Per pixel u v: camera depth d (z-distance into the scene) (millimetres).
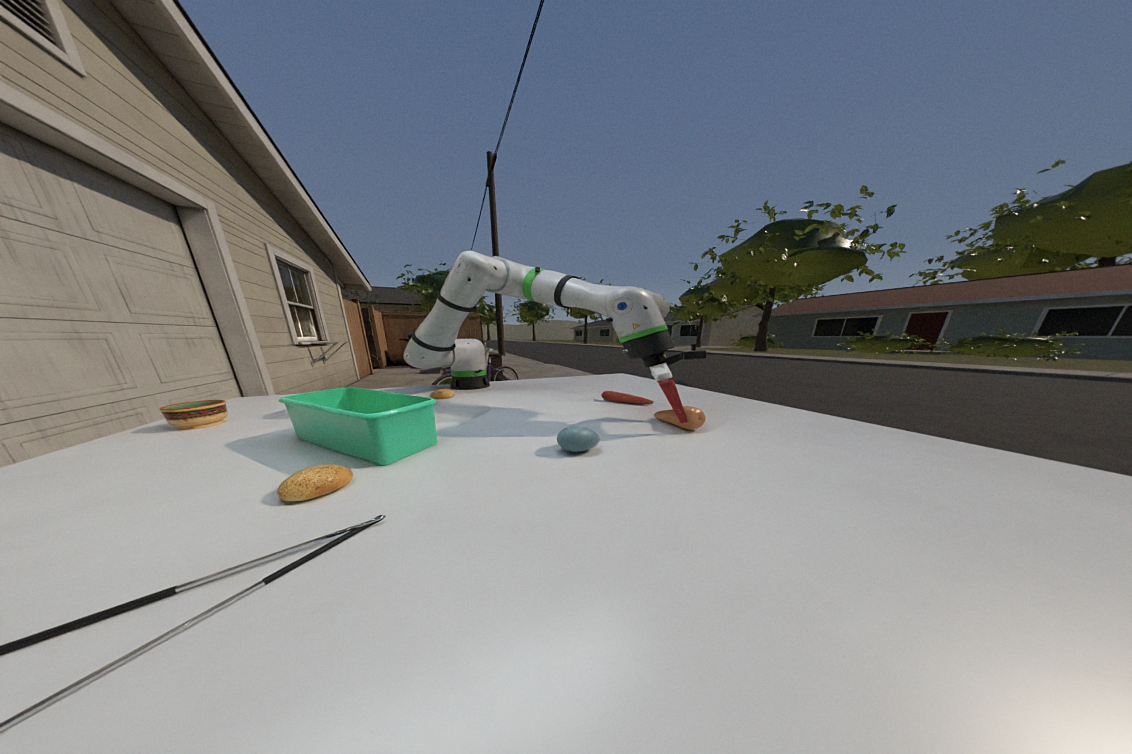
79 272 1327
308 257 3377
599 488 366
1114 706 150
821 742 137
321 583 226
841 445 508
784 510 319
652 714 147
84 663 171
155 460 451
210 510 321
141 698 154
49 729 142
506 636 186
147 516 311
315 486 339
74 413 1254
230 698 154
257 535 281
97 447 505
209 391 1963
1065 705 151
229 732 141
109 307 1433
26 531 287
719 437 549
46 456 467
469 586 223
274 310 2569
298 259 3127
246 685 160
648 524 296
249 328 2184
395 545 267
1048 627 191
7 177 1137
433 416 501
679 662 171
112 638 185
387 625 193
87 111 1304
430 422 495
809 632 188
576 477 395
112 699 154
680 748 135
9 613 202
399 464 436
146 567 242
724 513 314
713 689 158
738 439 539
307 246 3385
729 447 500
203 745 136
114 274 1471
